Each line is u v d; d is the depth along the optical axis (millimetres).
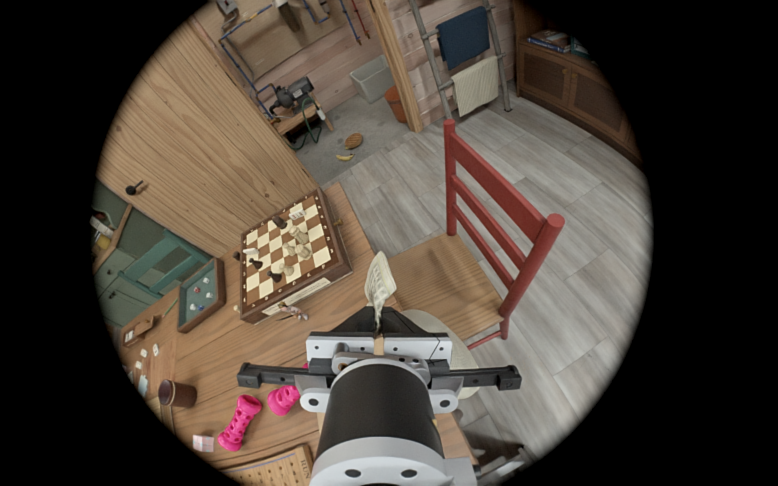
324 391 128
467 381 142
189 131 1300
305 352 581
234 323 715
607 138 1287
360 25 2397
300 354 582
